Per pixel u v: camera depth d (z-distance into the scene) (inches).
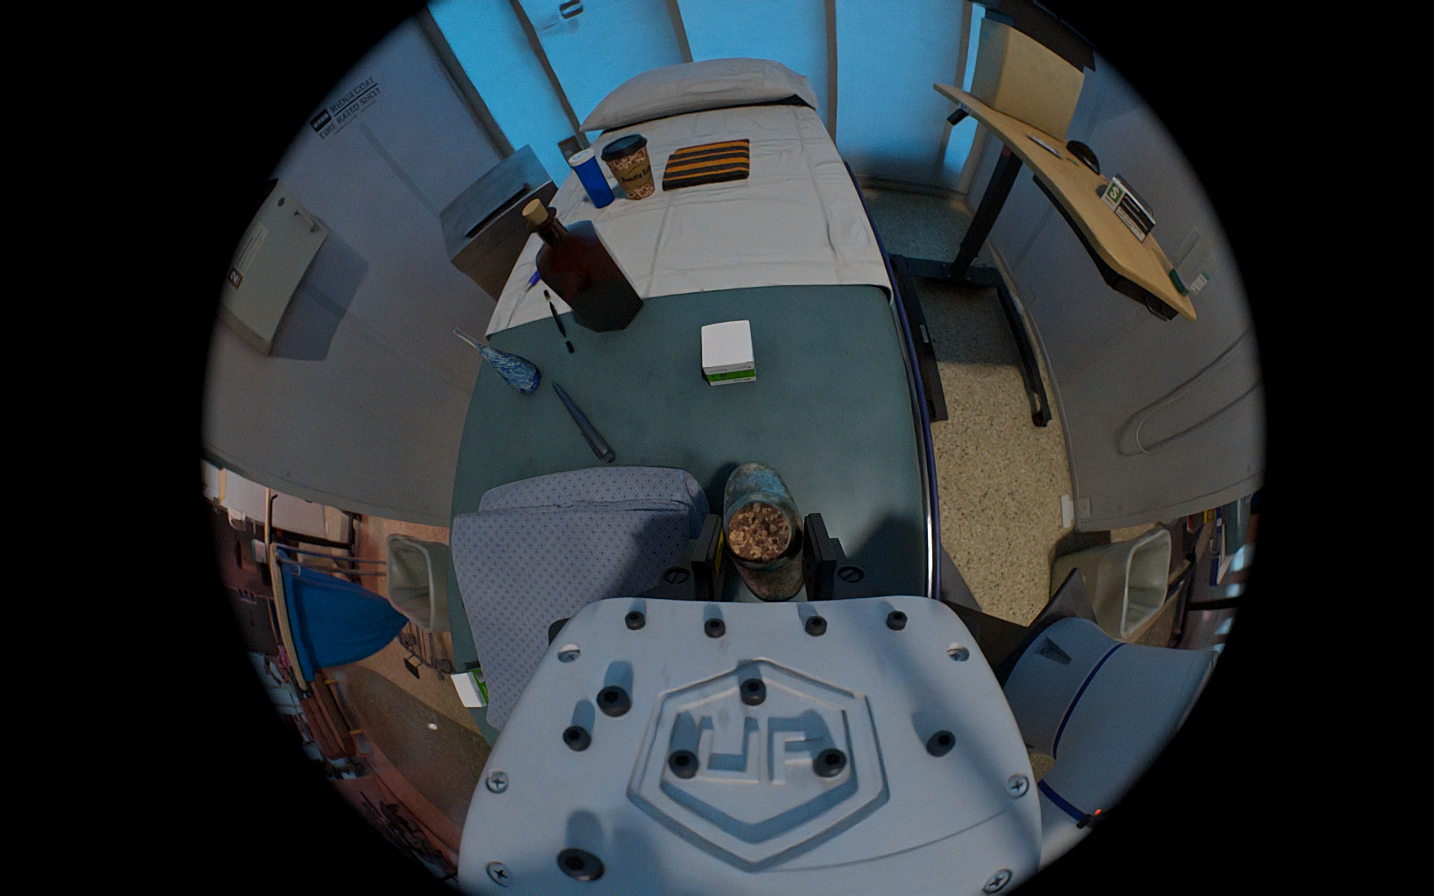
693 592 3.80
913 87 27.43
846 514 11.71
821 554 4.32
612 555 10.92
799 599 11.04
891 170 46.81
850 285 14.58
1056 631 8.56
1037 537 30.47
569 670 1.98
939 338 40.40
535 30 14.30
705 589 4.27
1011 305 37.10
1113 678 3.56
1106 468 23.87
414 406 32.91
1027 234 33.12
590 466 13.69
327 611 14.80
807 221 16.16
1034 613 27.46
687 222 17.42
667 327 15.22
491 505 11.86
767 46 25.15
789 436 12.87
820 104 35.58
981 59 9.02
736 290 15.31
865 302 14.19
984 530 32.44
